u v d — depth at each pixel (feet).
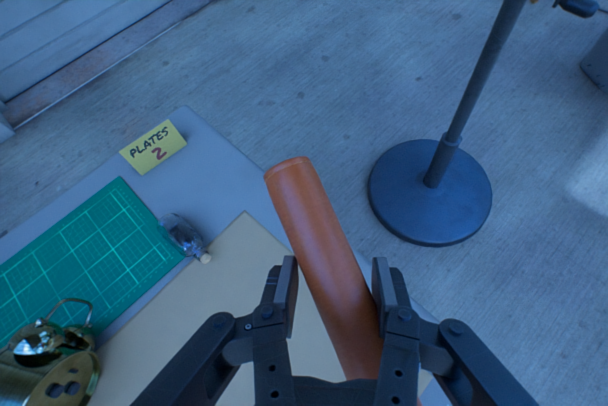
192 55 6.165
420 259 4.007
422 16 6.059
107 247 1.769
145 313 1.595
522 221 4.105
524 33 5.610
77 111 5.764
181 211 1.840
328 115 5.186
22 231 1.878
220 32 6.403
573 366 3.358
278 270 0.554
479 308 3.692
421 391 1.342
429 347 0.412
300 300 1.553
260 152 4.979
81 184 1.993
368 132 4.960
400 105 5.142
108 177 1.998
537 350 3.452
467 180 4.209
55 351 1.291
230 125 5.282
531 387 3.310
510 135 4.699
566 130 4.650
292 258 0.561
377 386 0.329
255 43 6.153
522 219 4.116
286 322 0.485
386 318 0.452
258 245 1.702
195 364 0.377
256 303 1.567
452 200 4.080
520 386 0.342
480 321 3.630
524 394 0.334
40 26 5.706
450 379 0.419
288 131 5.114
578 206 4.125
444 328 0.413
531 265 3.852
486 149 4.631
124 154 1.865
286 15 6.453
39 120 5.750
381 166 4.458
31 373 1.193
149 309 1.602
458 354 0.379
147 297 1.632
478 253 3.974
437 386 1.346
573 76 5.083
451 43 5.665
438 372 0.422
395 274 0.536
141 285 1.653
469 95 2.775
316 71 5.661
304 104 5.340
